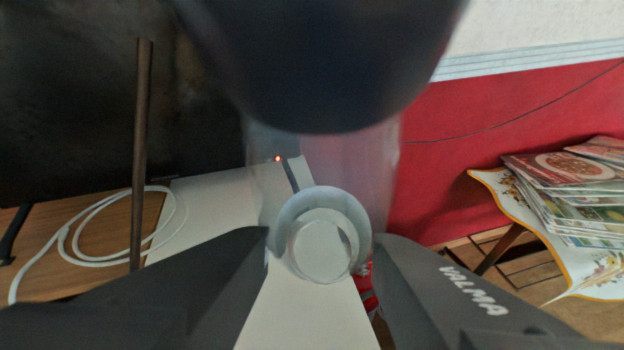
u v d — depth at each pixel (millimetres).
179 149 411
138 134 275
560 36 607
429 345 55
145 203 466
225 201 464
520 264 1167
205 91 363
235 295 73
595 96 797
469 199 1014
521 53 595
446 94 629
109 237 406
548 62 637
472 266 1166
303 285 334
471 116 705
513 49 587
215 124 400
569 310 1005
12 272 361
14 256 378
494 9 518
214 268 74
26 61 289
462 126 722
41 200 405
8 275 357
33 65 293
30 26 271
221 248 89
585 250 596
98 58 305
